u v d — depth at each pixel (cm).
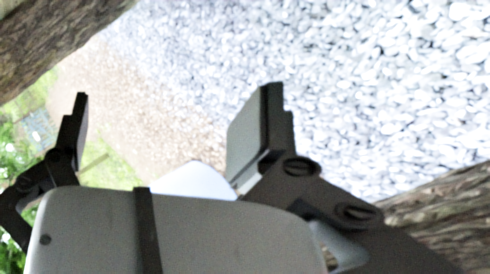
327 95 102.8
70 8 63.0
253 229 10.2
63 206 12.0
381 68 89.0
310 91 106.7
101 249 10.6
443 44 78.4
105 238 10.8
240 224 10.3
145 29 168.9
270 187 11.5
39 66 68.0
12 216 14.0
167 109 191.4
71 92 429.4
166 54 162.7
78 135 14.4
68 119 15.9
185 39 143.4
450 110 84.2
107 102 295.1
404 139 94.0
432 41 81.4
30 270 11.1
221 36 125.3
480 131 82.1
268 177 11.7
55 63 70.3
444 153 90.7
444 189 45.6
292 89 114.0
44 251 11.2
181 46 148.5
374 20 84.8
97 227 11.1
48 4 62.2
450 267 10.3
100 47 238.4
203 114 161.0
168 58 162.2
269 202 11.2
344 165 112.2
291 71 107.8
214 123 156.6
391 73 88.3
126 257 10.2
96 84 297.2
